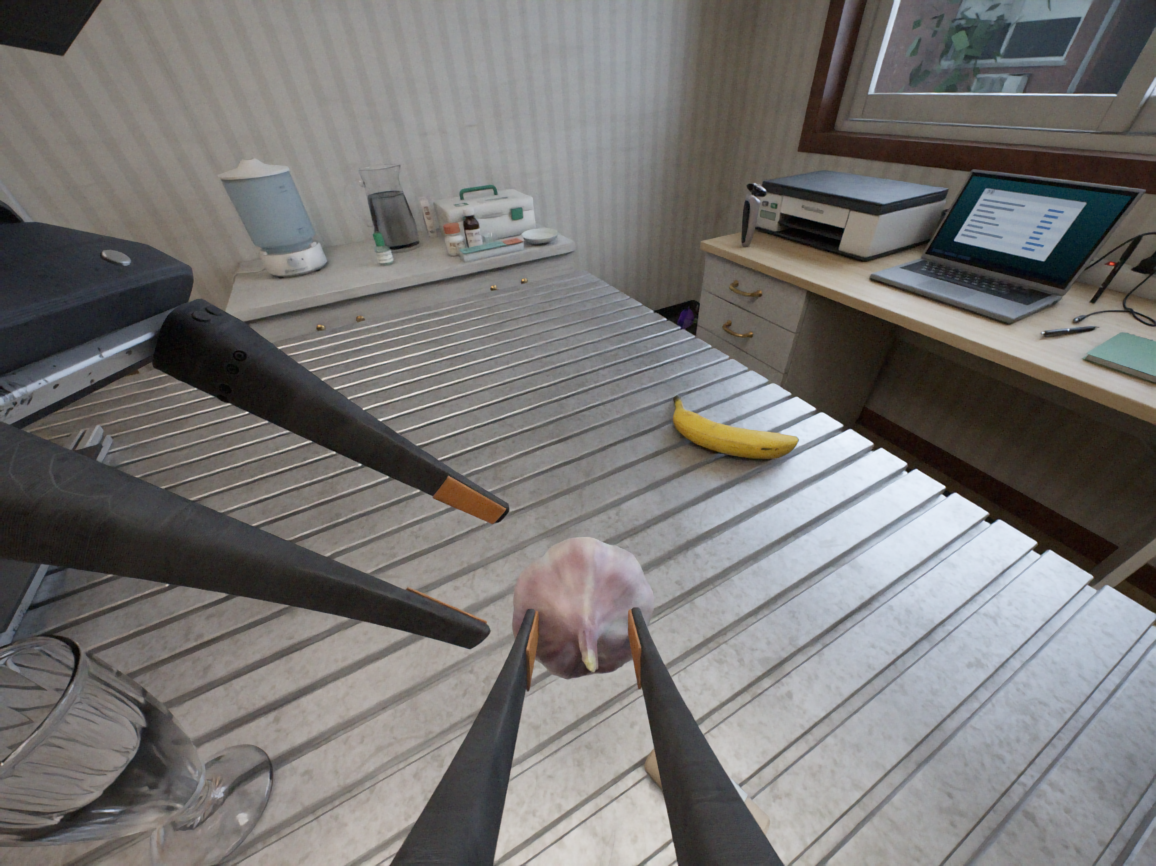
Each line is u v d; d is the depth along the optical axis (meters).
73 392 0.114
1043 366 0.740
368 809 0.297
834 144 1.477
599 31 1.386
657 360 0.746
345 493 0.535
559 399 0.676
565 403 0.659
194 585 0.104
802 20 1.438
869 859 0.268
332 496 0.530
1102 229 0.859
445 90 1.285
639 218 1.822
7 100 0.934
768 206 1.350
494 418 0.638
